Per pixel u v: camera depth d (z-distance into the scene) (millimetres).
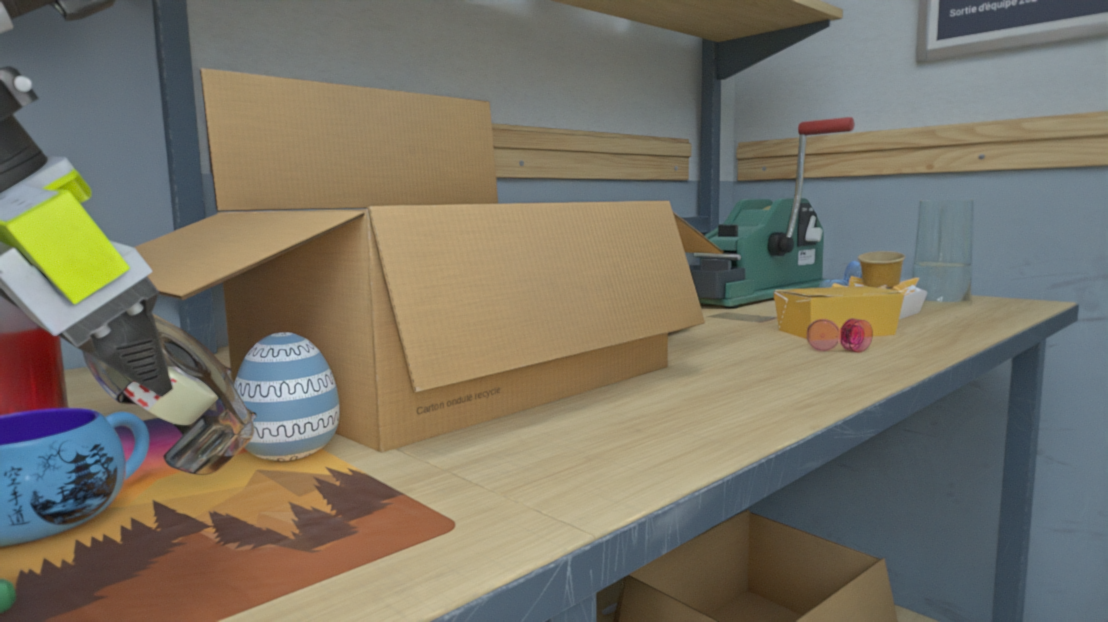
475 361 580
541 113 1435
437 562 400
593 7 1408
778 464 570
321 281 616
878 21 1617
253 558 407
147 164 931
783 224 1442
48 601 366
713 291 1288
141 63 915
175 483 521
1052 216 1421
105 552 418
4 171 276
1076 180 1386
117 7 892
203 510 473
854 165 1680
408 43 1214
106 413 710
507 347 607
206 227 692
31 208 233
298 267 643
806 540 1483
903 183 1617
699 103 1796
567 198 1507
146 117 925
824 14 1496
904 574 1716
